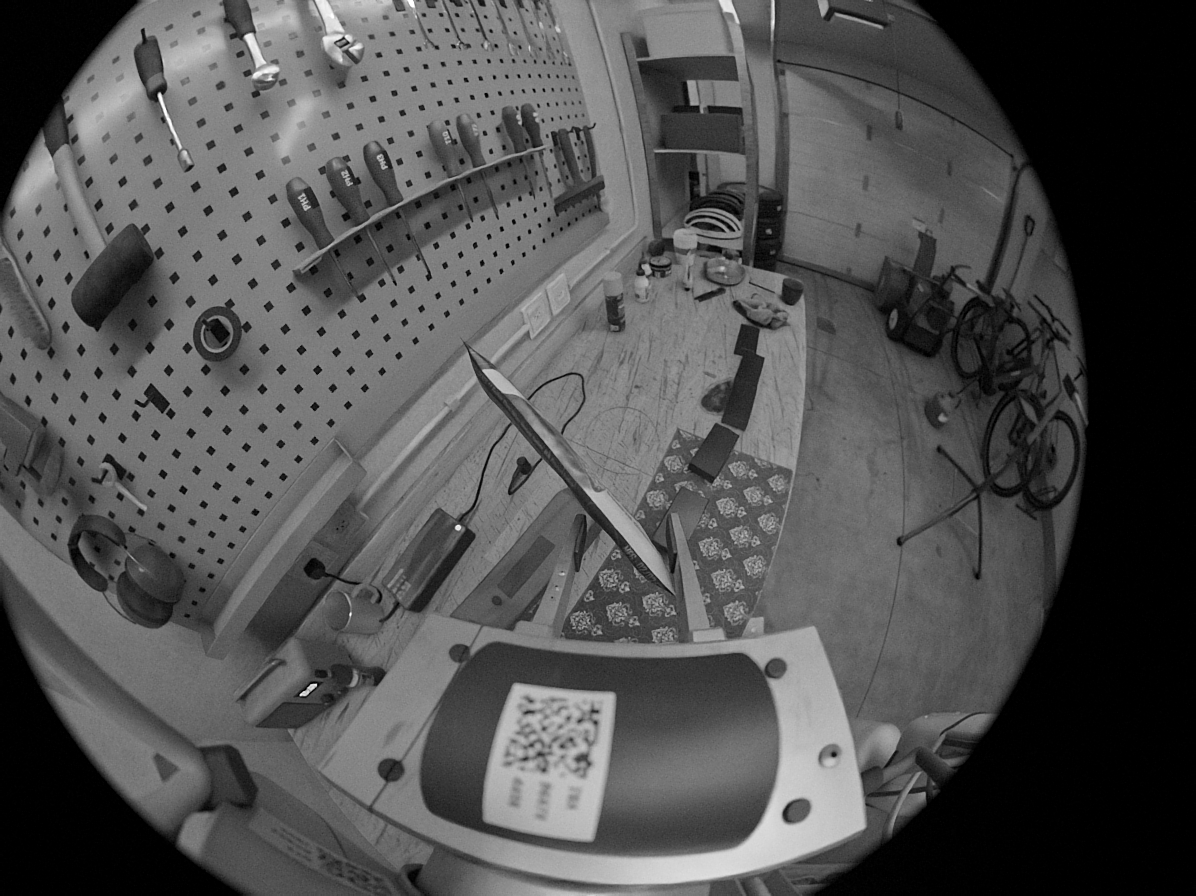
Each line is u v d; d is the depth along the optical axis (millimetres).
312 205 255
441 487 650
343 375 409
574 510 467
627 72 656
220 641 224
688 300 845
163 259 158
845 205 1455
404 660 65
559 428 670
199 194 163
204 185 162
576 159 570
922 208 793
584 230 750
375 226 365
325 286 344
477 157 400
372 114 276
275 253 273
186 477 241
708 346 704
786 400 540
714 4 291
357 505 493
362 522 517
